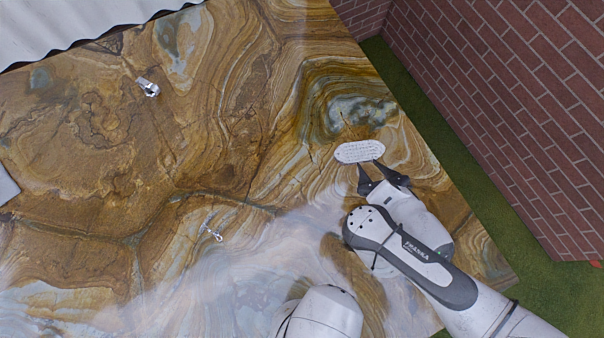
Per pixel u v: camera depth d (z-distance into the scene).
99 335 0.759
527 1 1.173
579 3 1.033
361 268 0.822
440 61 1.702
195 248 0.829
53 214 0.850
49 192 0.869
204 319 0.775
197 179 0.890
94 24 1.003
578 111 1.188
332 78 1.007
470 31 1.450
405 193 0.666
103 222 0.846
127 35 1.044
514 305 0.432
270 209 0.867
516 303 0.434
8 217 0.845
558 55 1.162
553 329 0.408
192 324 0.771
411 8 1.716
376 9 1.827
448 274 0.466
